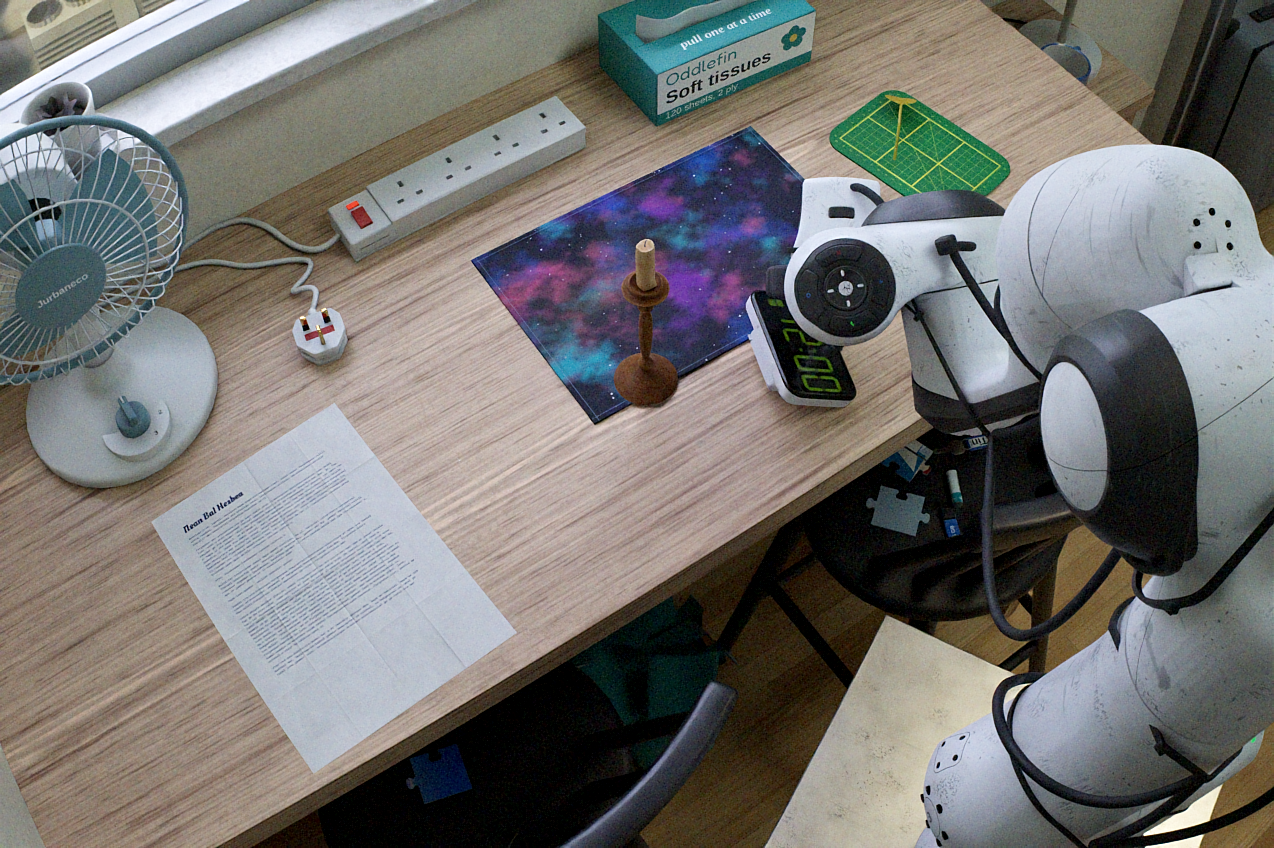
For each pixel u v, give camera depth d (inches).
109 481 44.28
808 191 40.47
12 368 47.78
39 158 37.59
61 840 37.07
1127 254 23.40
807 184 40.54
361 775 39.88
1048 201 26.13
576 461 45.57
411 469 45.34
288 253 50.96
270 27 48.42
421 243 51.20
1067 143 54.82
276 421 46.43
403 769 56.32
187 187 49.31
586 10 55.97
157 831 37.57
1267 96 93.12
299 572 42.99
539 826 54.95
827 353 47.25
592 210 52.02
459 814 55.20
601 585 42.89
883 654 47.16
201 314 49.23
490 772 56.36
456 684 40.85
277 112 49.53
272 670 40.94
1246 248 23.06
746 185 52.85
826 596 88.77
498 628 41.97
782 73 56.94
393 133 54.45
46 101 42.71
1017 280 27.97
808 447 45.93
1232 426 20.28
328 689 40.63
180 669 40.84
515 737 57.33
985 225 35.48
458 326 48.87
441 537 43.84
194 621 41.86
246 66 46.93
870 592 61.42
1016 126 55.33
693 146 54.25
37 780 38.21
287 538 43.72
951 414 36.09
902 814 43.66
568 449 45.85
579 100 55.84
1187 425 20.15
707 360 47.89
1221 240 22.84
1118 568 89.76
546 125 53.18
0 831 32.85
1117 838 27.33
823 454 45.77
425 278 50.19
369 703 40.39
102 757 38.89
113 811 37.83
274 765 39.09
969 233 35.36
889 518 63.61
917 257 34.93
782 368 45.47
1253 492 20.79
